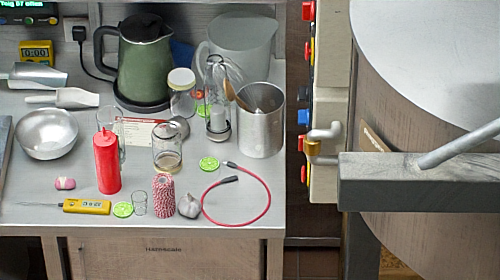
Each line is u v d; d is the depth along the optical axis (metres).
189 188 3.211
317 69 2.650
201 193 3.198
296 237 4.178
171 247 3.234
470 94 1.815
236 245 3.224
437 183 1.603
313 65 2.655
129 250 3.245
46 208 3.165
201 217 3.139
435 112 1.792
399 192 1.616
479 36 1.899
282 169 3.256
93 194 3.198
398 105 1.868
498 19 1.924
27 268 4.024
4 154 3.216
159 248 3.237
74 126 3.304
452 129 1.782
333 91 2.724
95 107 3.430
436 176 1.603
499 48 1.879
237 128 3.271
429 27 1.920
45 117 3.331
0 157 3.205
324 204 4.072
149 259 3.266
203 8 3.481
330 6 2.540
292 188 4.027
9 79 3.433
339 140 2.783
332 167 2.838
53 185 3.221
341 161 1.624
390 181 1.603
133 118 3.395
